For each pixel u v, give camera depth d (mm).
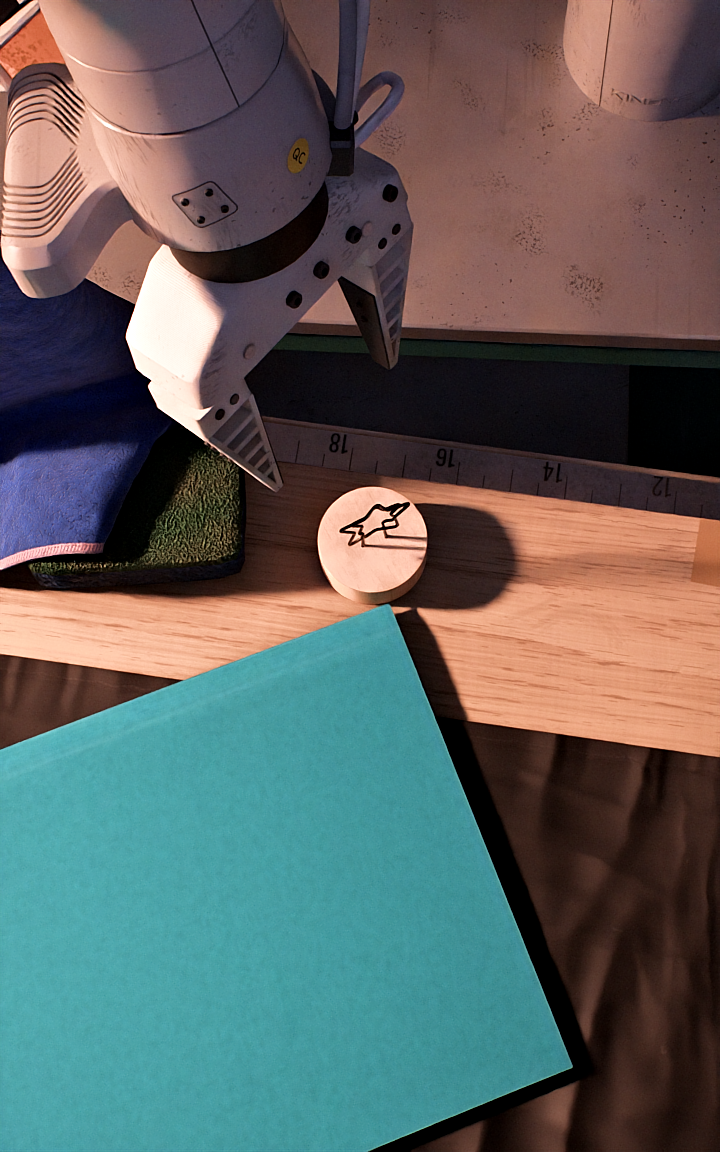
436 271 980
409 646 876
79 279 643
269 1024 821
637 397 1720
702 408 1716
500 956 828
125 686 871
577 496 896
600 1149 809
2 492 876
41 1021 823
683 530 890
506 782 855
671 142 1000
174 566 860
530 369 1620
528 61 1015
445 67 1015
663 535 890
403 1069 815
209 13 567
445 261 982
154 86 582
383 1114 810
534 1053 817
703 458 1702
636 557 887
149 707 863
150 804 849
